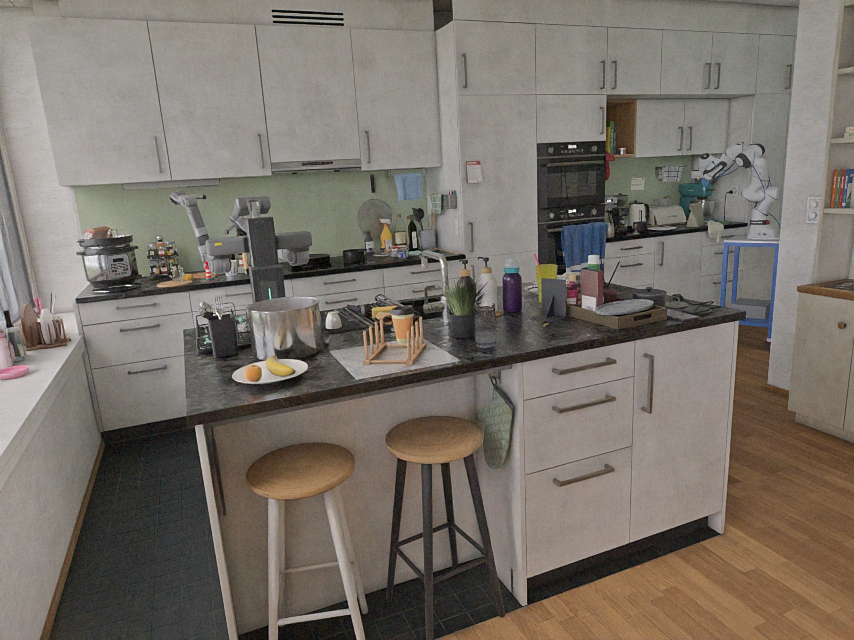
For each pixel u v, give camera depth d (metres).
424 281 4.005
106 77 3.331
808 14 3.166
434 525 2.143
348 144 3.926
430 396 2.030
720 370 2.124
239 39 3.552
